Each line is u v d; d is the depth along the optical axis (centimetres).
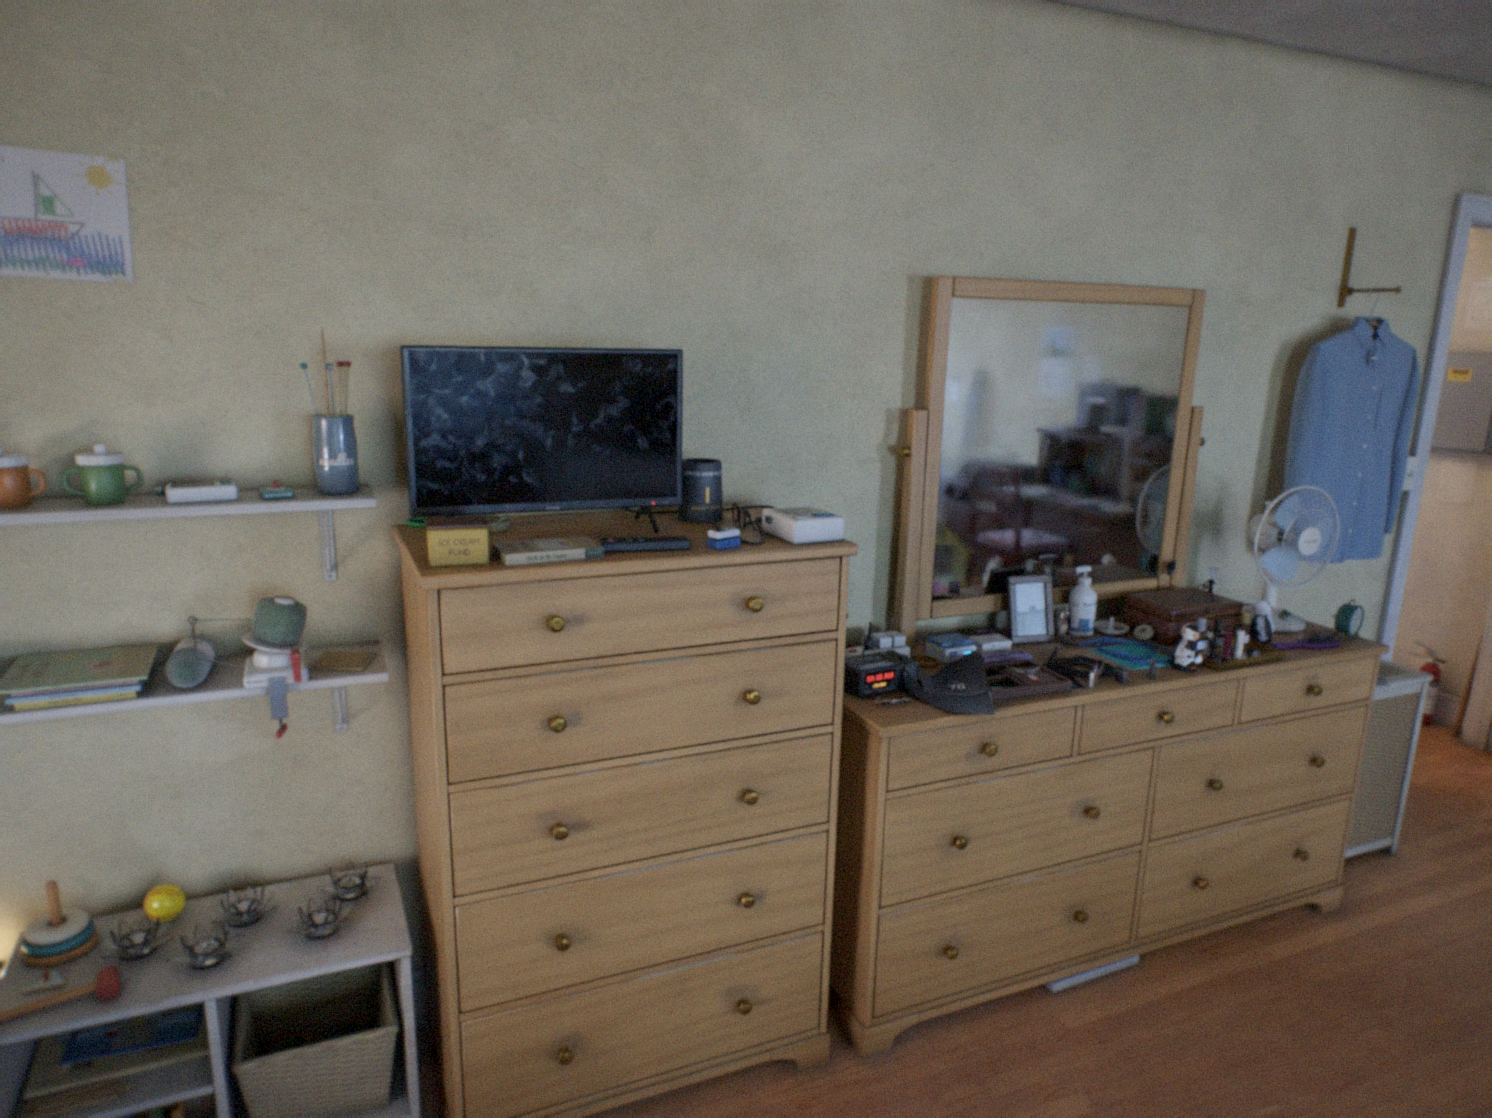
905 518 256.6
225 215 187.7
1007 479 267.5
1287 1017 249.3
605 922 198.2
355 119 192.9
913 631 263.9
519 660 178.9
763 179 228.9
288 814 216.9
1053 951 251.0
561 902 193.2
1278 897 285.4
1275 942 280.0
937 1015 238.4
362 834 224.6
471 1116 195.6
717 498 218.4
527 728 182.4
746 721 201.2
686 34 214.7
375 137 194.9
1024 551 275.4
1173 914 267.2
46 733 194.6
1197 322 281.6
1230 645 257.0
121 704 179.0
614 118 212.5
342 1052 196.3
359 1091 201.2
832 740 211.6
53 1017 173.0
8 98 171.0
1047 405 267.5
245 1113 202.4
